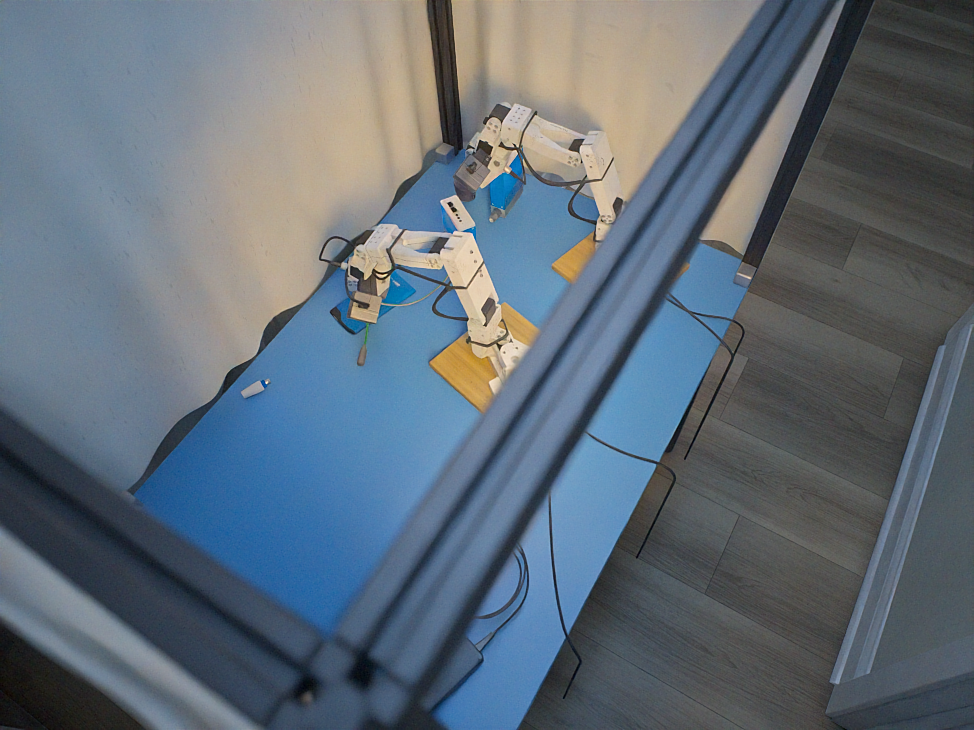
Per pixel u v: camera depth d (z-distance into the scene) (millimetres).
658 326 1184
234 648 203
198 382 1084
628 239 274
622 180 1296
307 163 1097
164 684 262
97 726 1531
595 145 1040
